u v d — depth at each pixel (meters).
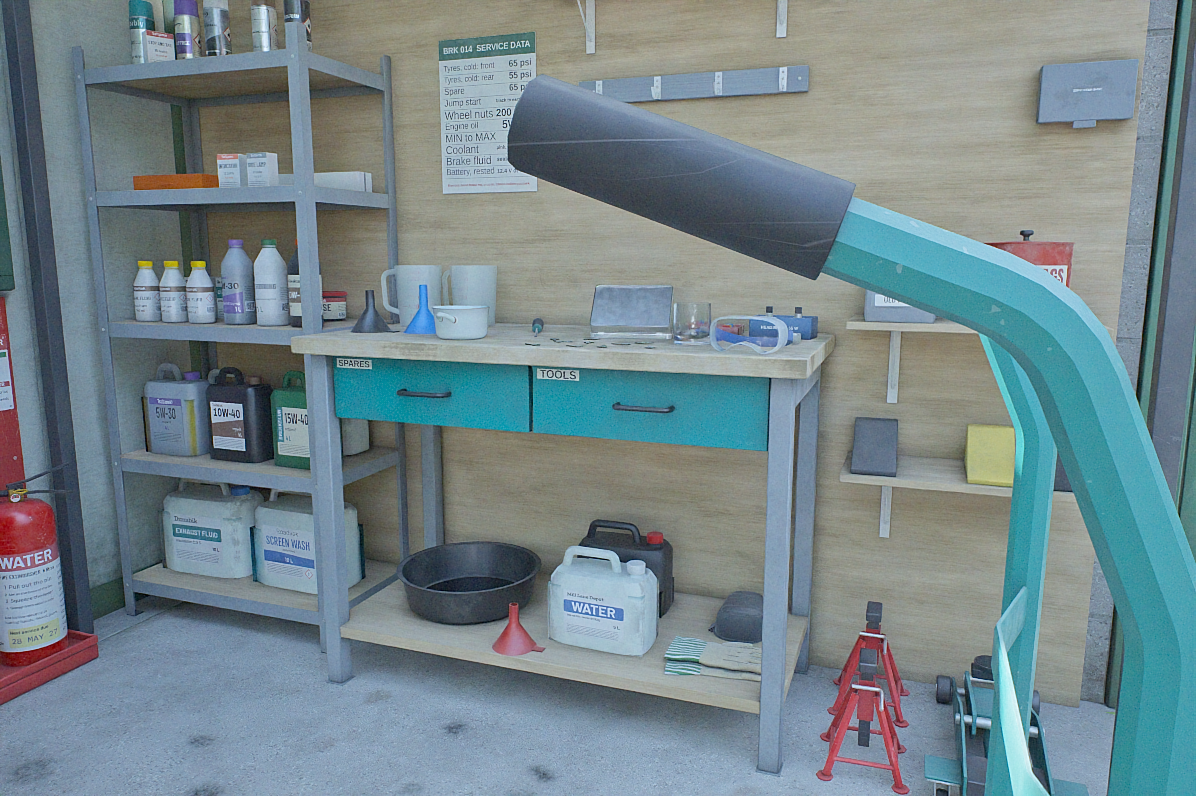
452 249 2.484
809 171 0.260
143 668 2.278
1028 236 1.846
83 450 2.514
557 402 1.880
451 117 2.416
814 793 1.753
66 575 2.425
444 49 2.392
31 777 1.803
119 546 2.648
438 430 2.565
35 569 2.179
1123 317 1.958
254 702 2.106
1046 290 0.247
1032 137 1.930
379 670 2.268
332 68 2.223
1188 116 1.350
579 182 0.272
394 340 1.963
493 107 2.368
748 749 1.908
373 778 1.801
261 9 2.280
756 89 2.104
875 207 0.259
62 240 2.414
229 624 2.549
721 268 2.221
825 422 2.189
